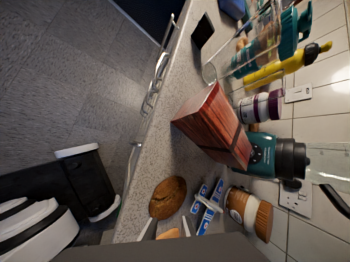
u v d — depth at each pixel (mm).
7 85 495
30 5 529
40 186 481
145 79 946
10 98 502
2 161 493
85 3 668
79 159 540
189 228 71
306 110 392
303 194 331
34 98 549
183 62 198
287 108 445
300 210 329
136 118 902
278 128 452
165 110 174
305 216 323
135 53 883
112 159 793
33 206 303
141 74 921
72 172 524
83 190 566
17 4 504
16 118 515
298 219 333
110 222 793
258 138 258
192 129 156
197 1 221
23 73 524
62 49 610
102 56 736
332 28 393
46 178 492
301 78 433
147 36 948
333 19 398
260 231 226
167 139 178
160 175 171
